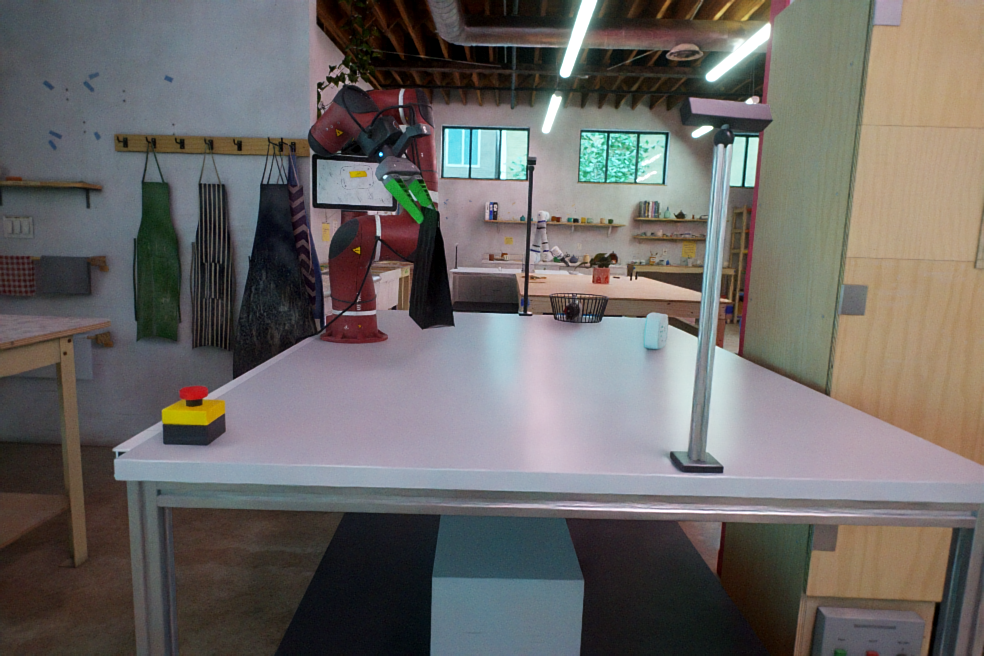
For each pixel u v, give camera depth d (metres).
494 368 1.565
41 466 3.127
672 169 10.197
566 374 1.522
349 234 1.779
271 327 3.158
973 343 1.465
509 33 5.583
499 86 8.944
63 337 2.103
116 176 3.227
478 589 1.296
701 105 0.820
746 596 1.940
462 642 1.313
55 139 3.210
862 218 1.432
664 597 1.733
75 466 2.186
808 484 0.880
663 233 10.355
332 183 1.841
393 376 1.438
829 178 1.531
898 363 1.479
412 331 2.138
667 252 10.398
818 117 1.598
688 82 8.862
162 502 0.885
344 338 1.879
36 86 3.174
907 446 1.040
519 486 0.876
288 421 1.066
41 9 3.116
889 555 1.550
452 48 7.677
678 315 3.539
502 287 9.982
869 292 1.457
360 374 1.447
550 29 5.554
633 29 5.527
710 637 1.561
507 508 0.891
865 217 1.432
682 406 1.254
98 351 3.370
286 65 3.113
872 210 1.429
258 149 3.162
